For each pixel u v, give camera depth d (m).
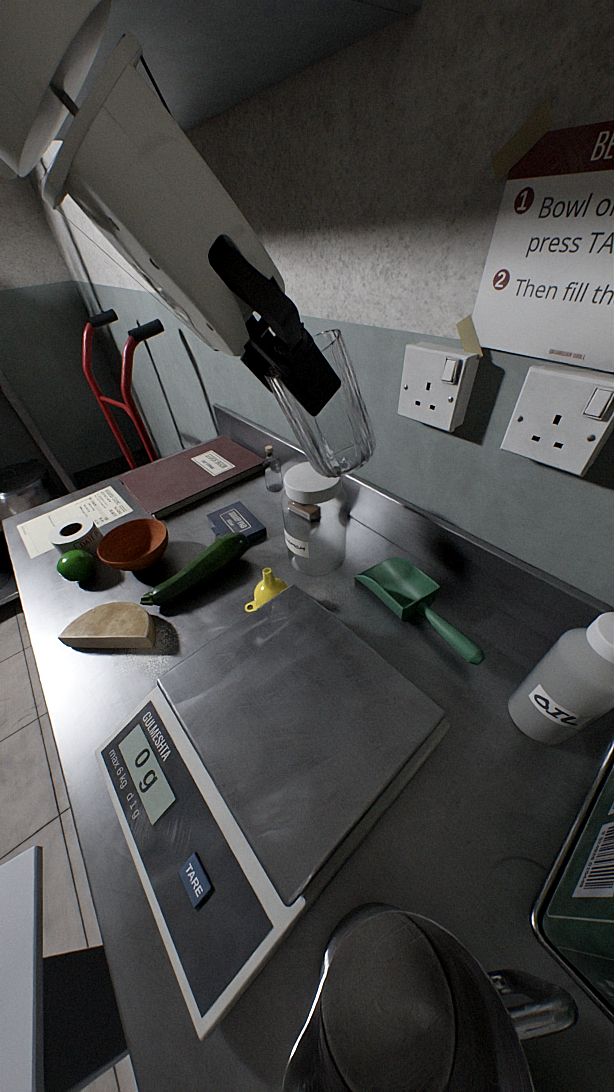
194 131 0.551
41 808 1.116
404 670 0.447
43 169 1.151
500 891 0.297
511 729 0.387
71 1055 0.339
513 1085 0.163
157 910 0.282
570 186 0.268
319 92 0.382
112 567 0.579
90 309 1.538
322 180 0.427
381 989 0.263
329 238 0.458
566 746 0.372
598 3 0.226
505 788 0.349
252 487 0.788
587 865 0.267
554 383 0.320
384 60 0.325
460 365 0.378
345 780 0.291
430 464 0.509
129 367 0.909
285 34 0.302
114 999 0.425
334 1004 0.260
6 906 0.301
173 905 0.279
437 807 0.342
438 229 0.357
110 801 0.366
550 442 0.346
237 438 0.919
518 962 0.269
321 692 0.347
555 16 0.241
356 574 0.573
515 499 0.434
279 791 0.289
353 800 0.281
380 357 0.487
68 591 0.594
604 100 0.242
